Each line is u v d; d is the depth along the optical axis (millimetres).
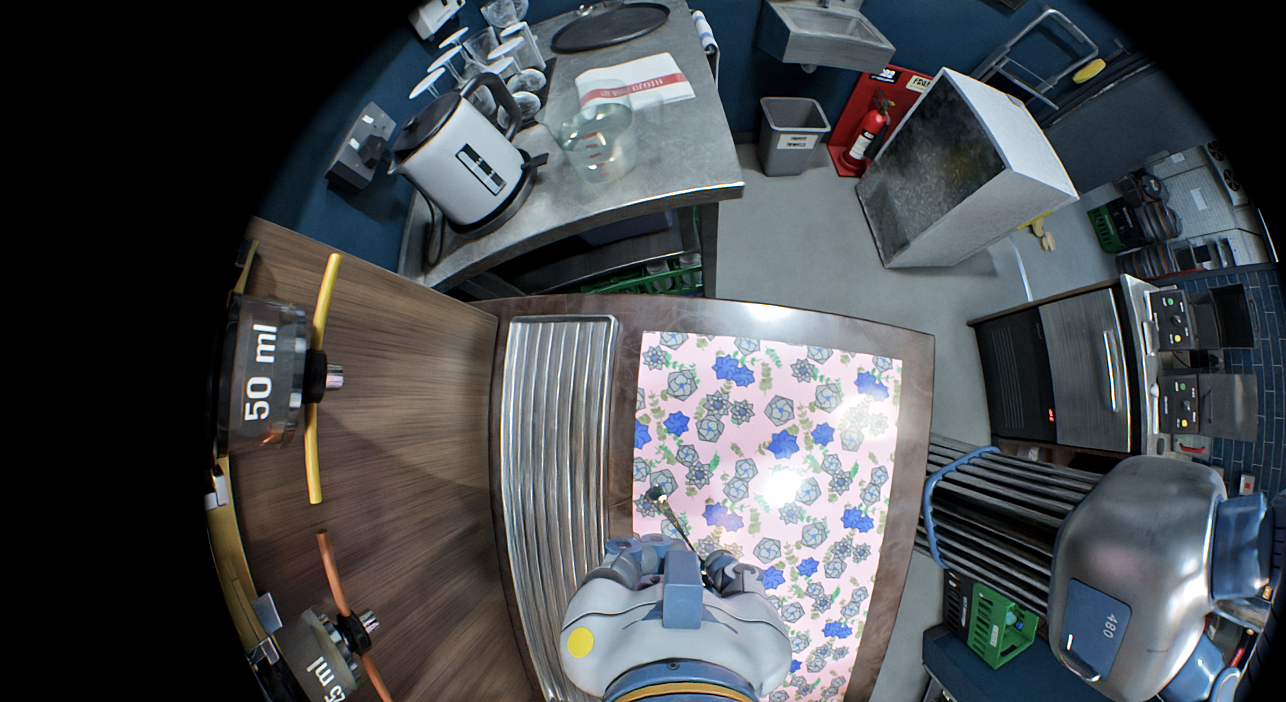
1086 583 290
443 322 191
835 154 1262
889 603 366
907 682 1623
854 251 1336
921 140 763
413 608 151
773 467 329
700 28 381
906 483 352
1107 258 1634
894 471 349
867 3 354
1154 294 477
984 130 515
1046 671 922
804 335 322
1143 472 290
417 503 176
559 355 278
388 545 137
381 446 136
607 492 311
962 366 1458
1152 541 198
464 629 213
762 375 319
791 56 504
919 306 1400
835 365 328
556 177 349
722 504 326
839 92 880
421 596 164
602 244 641
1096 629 260
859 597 357
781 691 359
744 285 1292
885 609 366
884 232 1235
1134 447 660
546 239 381
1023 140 514
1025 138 515
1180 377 457
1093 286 676
